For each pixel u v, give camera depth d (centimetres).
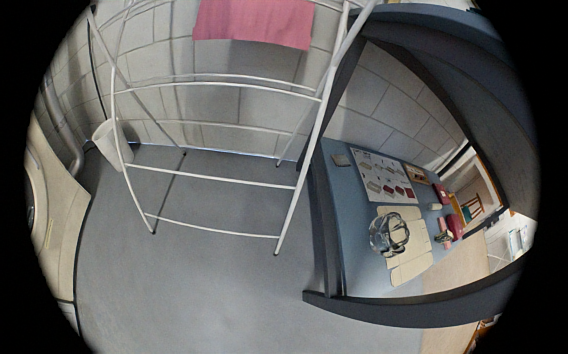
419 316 7.4
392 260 36.8
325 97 25.2
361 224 43.6
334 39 35.2
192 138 71.1
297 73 47.3
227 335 30.1
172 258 42.3
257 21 21.7
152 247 41.4
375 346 28.6
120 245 34.6
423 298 9.5
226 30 22.5
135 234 41.0
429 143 68.9
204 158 74.3
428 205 57.9
